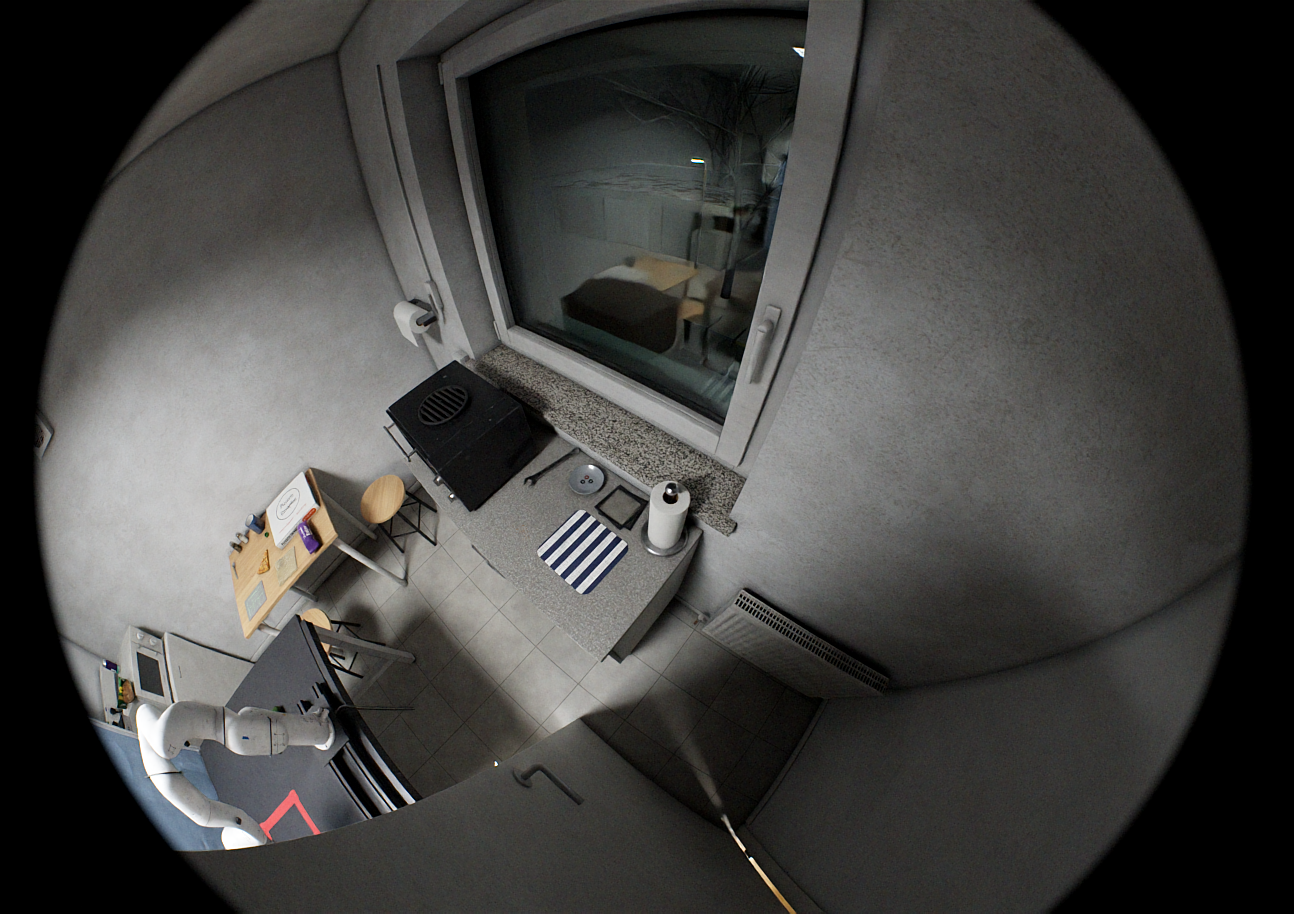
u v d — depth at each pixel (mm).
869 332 372
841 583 762
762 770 1195
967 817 264
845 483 565
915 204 228
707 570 1238
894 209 249
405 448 1900
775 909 374
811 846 602
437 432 922
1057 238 128
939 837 280
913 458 437
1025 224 149
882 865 333
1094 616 242
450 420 951
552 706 1399
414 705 1305
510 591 1753
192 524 727
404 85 422
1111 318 114
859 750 851
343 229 934
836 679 965
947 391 340
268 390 982
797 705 1389
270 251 696
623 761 1196
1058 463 250
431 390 1038
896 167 213
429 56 393
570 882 263
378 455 1739
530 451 1147
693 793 1143
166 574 561
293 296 901
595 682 1486
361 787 487
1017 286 198
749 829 954
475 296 1139
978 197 172
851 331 389
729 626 1233
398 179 715
